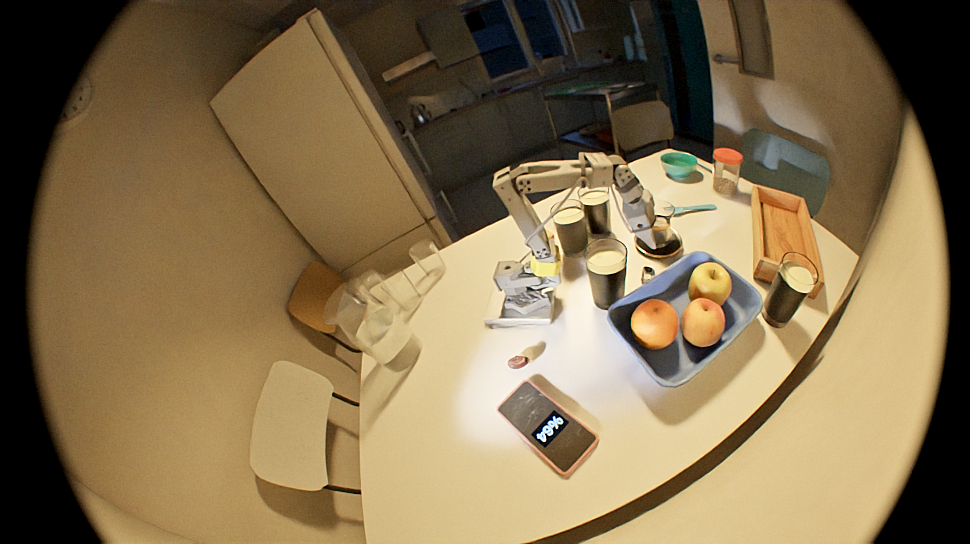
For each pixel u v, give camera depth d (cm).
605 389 35.0
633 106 102.7
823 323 20.8
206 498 24.2
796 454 6.9
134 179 25.3
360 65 101.2
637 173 70.4
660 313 31.7
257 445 43.3
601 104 273.1
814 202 39.8
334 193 104.9
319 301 102.6
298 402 62.7
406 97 266.0
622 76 249.9
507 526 26.1
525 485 29.7
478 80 273.2
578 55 269.0
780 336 25.3
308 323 88.8
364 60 220.4
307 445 55.8
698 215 49.4
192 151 50.2
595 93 126.0
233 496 31.4
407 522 29.8
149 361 26.2
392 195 114.3
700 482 20.6
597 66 235.8
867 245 24.1
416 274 75.9
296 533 40.1
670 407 28.9
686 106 209.0
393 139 100.8
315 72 69.4
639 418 30.0
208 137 58.7
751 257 36.3
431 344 54.6
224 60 62.5
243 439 44.6
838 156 30.3
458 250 75.9
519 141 287.0
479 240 75.4
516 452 33.5
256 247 80.5
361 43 204.8
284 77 65.3
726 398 25.4
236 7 50.1
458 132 264.1
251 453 40.2
